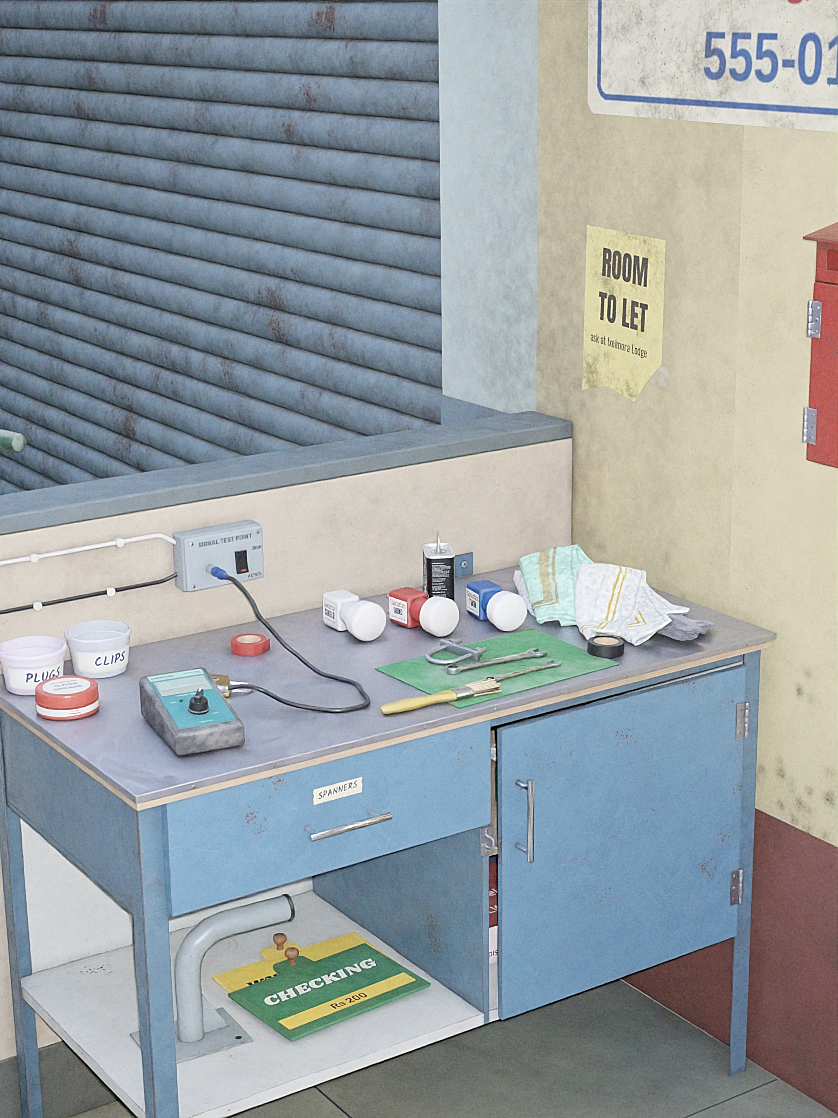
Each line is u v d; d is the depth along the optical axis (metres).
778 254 2.967
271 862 2.652
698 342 3.152
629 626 3.049
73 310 5.435
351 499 3.238
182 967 2.849
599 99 3.254
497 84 3.481
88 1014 2.971
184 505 3.068
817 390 2.777
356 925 3.238
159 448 5.101
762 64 2.927
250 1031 2.917
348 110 4.069
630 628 3.042
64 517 2.957
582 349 3.406
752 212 2.999
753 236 3.006
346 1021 2.941
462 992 2.999
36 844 3.047
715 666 3.063
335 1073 2.826
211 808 2.578
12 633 2.954
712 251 3.088
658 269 3.202
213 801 2.578
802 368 2.966
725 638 3.063
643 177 3.196
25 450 5.879
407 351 4.034
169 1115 2.674
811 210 2.895
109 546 3.011
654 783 3.030
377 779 2.720
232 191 4.535
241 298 4.595
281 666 2.967
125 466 5.307
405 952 3.126
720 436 3.146
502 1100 3.241
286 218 4.355
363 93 4.003
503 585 3.345
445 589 3.156
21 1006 3.059
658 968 3.524
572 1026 3.465
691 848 3.108
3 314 5.873
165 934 2.603
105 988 3.047
